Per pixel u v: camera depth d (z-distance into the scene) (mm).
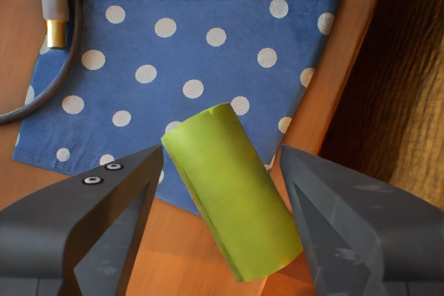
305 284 999
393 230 73
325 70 206
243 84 204
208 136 126
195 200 134
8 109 205
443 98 218
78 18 194
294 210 129
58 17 189
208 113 128
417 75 252
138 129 206
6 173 208
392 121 269
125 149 207
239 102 205
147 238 214
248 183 127
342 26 204
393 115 269
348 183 98
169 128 206
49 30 190
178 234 214
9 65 202
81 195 90
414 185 231
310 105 208
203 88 204
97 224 86
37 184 209
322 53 205
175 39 201
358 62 366
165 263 216
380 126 284
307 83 205
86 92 203
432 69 237
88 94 203
